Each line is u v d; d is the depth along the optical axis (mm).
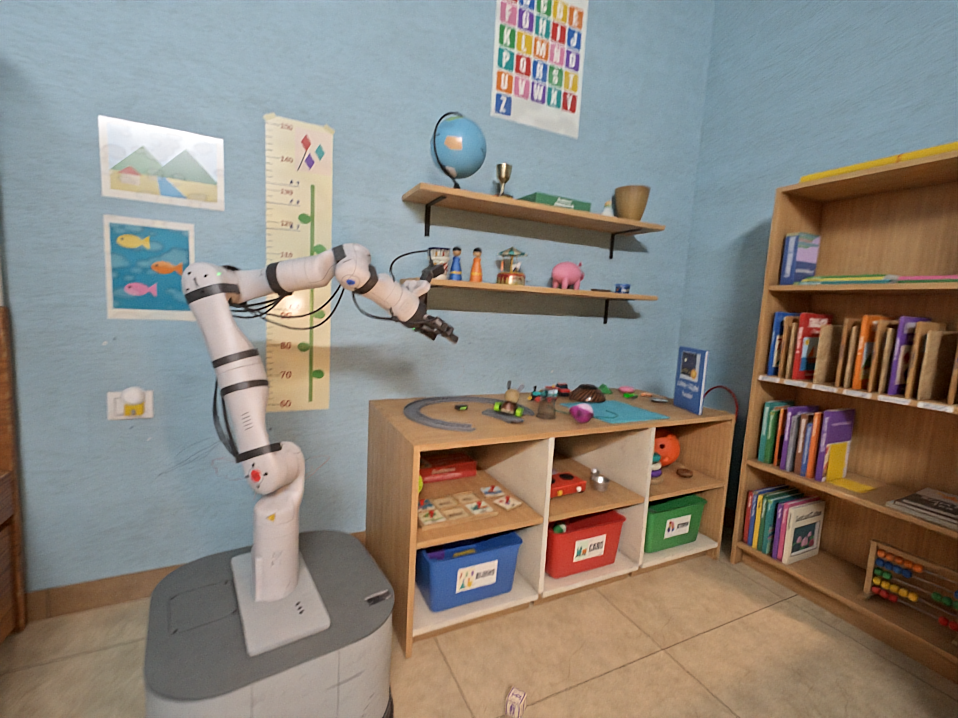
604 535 1519
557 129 1834
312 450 1561
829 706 1136
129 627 1270
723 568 1721
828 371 1542
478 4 1626
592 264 2003
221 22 1299
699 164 2201
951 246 1399
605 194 1986
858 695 1175
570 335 1998
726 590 1584
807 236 1597
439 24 1573
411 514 1159
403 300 1017
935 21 1443
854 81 1633
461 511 1355
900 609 1385
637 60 1971
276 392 1484
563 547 1445
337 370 1565
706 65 2155
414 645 1253
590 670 1200
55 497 1267
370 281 943
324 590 1015
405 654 1204
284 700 812
